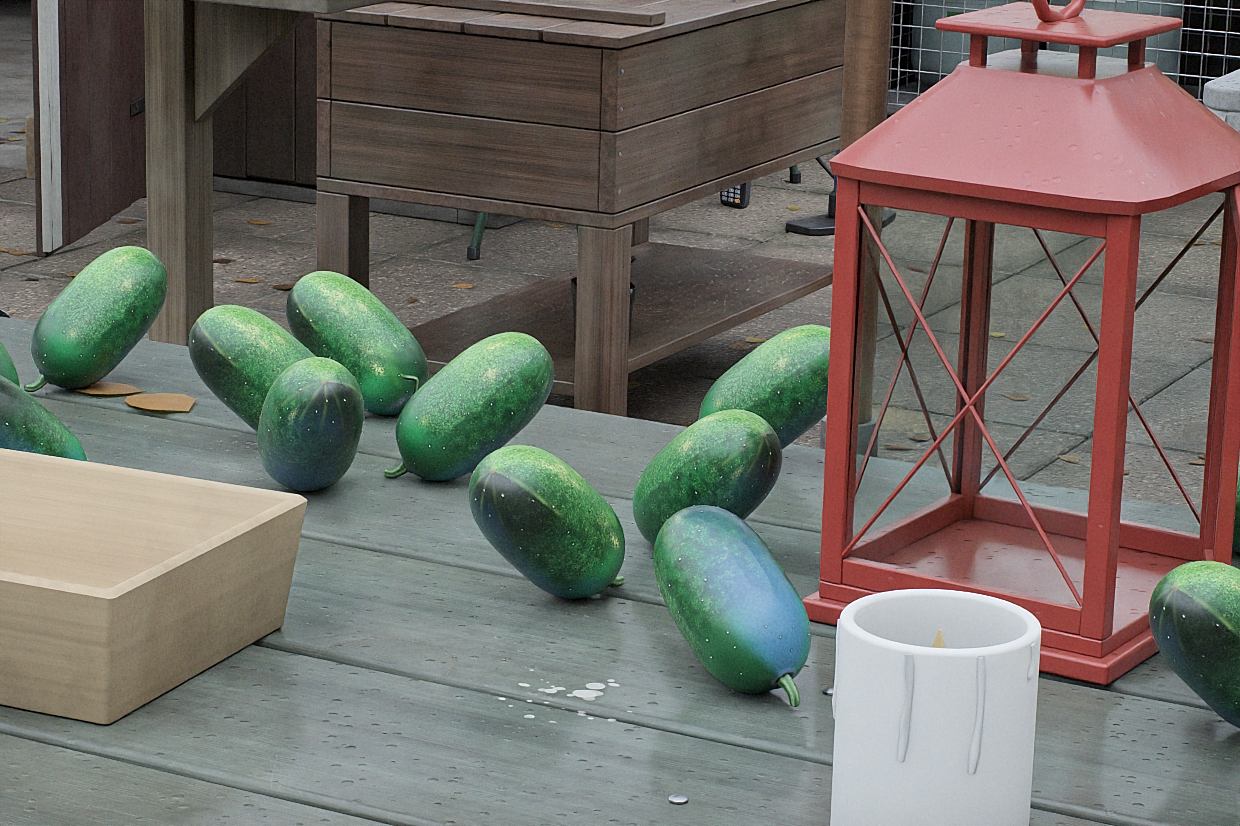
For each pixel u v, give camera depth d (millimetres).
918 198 1368
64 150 5520
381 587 1467
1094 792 1241
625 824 1196
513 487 1401
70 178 5558
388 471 1640
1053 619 1373
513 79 4222
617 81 4150
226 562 1340
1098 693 1352
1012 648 1106
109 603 1258
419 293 5429
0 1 8829
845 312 1398
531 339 1625
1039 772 1260
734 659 1316
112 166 5778
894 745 1112
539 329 4588
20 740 1265
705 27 4369
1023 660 1112
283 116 6147
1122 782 1252
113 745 1263
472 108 4261
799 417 1652
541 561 1420
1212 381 1449
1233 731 1311
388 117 4327
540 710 1314
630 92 4187
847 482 1419
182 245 3890
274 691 1328
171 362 1868
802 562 1521
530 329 4587
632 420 1767
